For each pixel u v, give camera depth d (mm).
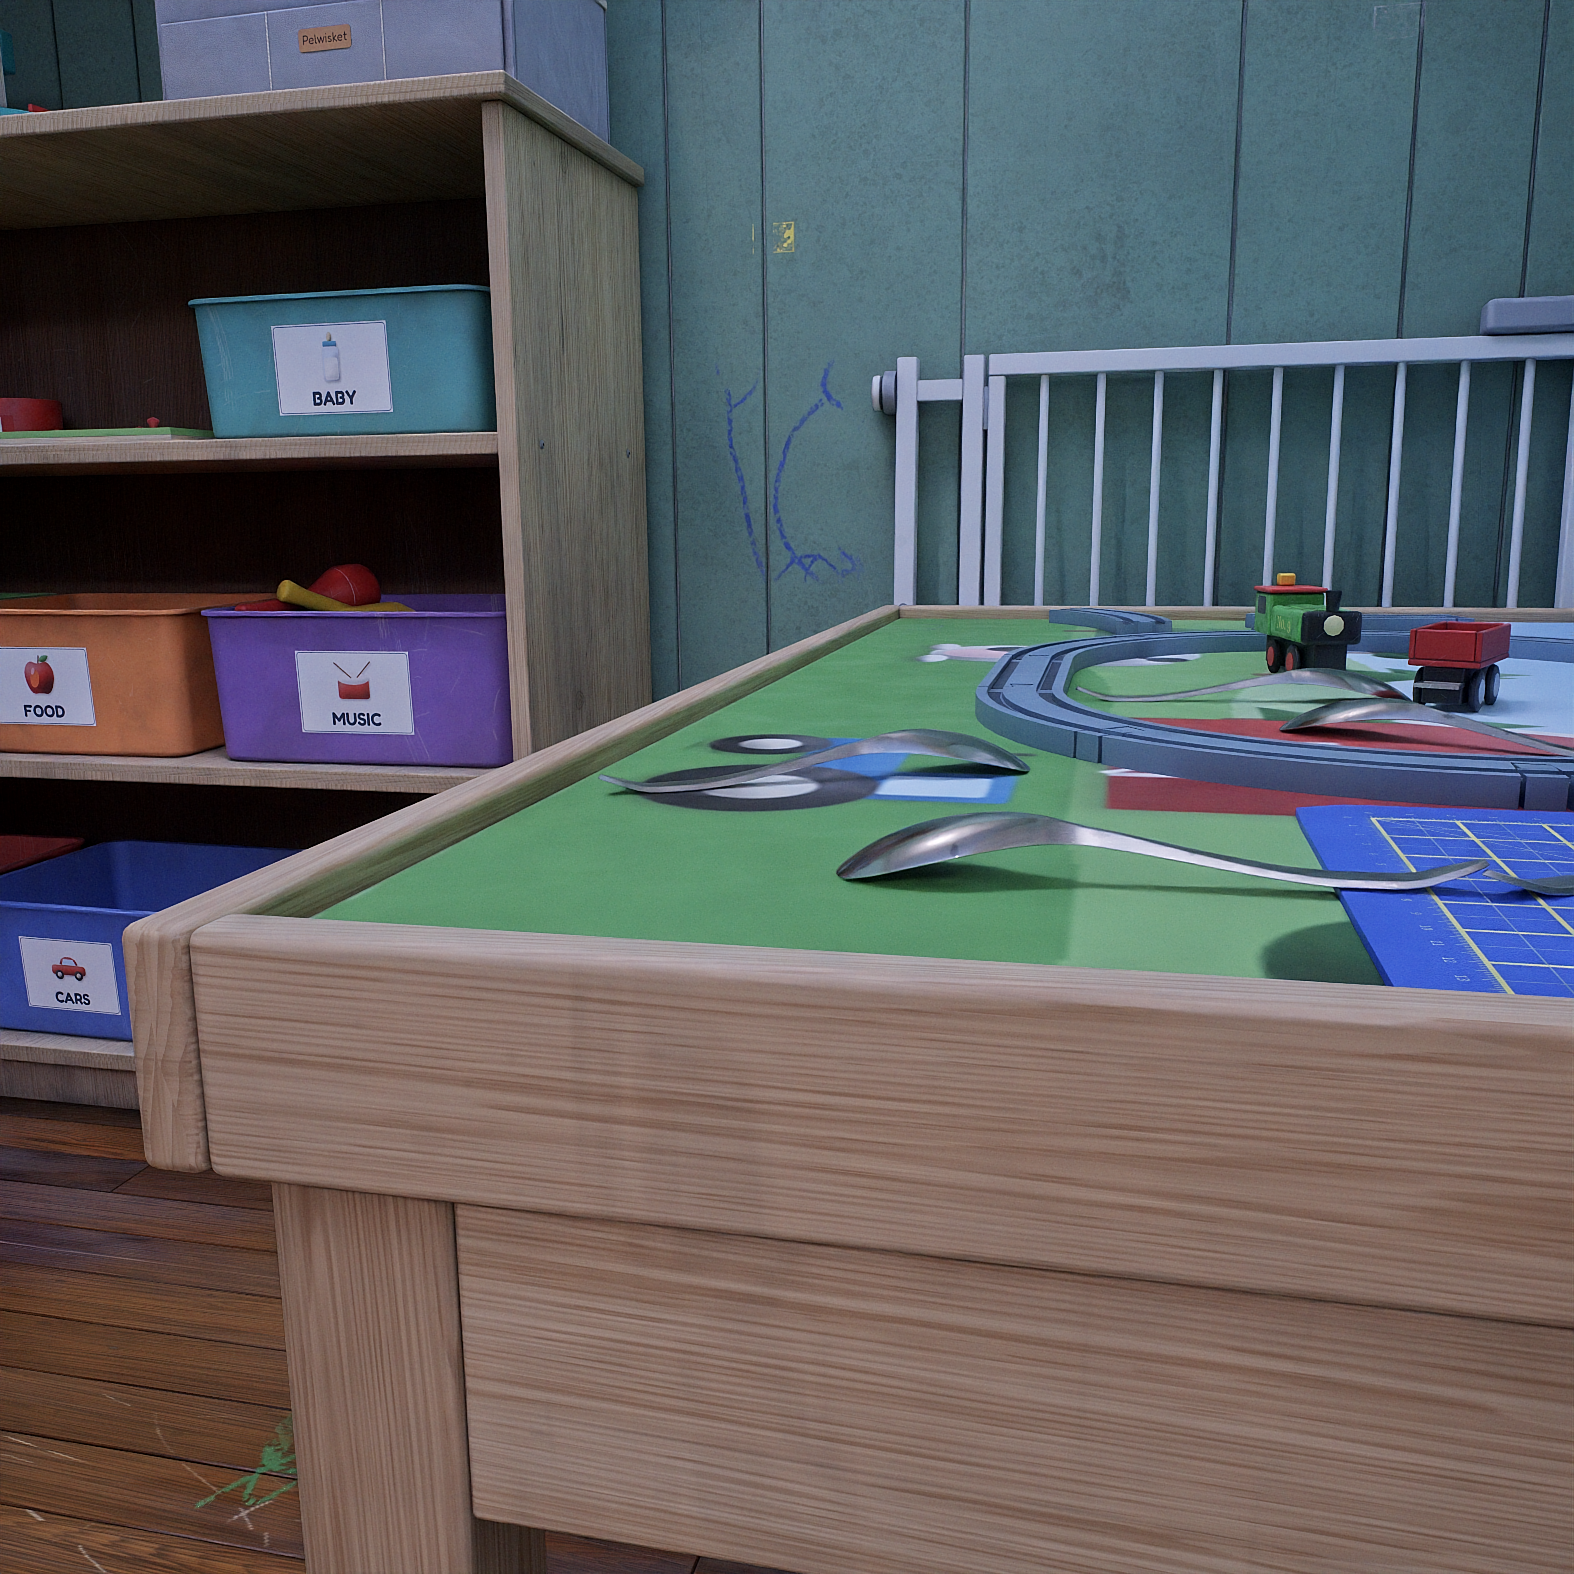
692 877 409
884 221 1380
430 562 1541
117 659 1323
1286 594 876
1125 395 1359
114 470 1461
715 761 596
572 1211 313
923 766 579
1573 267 1250
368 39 1179
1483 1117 262
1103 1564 323
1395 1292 272
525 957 304
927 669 925
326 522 1561
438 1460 360
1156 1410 312
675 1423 343
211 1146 333
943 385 1368
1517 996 269
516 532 1171
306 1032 320
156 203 1458
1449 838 432
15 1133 1368
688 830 469
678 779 557
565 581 1266
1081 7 1303
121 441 1260
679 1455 344
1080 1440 318
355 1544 371
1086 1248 286
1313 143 1279
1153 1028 273
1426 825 450
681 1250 333
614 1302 340
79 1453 900
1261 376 1327
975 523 1379
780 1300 329
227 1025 325
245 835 1664
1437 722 612
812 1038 291
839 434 1431
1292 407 1326
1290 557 1352
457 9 1153
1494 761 511
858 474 1434
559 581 1252
